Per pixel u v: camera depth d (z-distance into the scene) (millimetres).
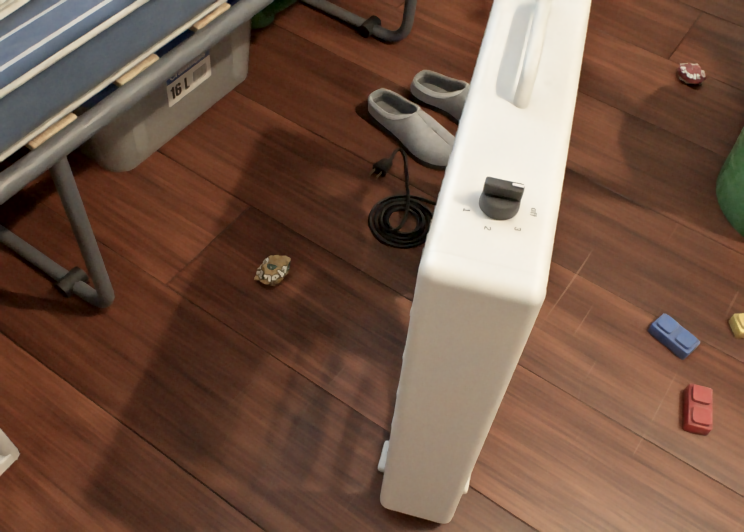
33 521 915
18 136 778
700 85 1438
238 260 1154
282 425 1001
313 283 1135
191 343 1066
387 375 1051
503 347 574
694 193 1276
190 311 1097
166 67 879
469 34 1497
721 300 1149
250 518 928
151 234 1175
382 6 1537
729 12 1577
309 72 1411
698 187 1284
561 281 1157
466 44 1478
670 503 962
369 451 985
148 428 990
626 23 1540
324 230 1194
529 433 1010
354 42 1467
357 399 1028
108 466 958
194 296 1112
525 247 542
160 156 1271
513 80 646
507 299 527
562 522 942
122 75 862
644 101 1405
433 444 742
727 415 1038
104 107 832
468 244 541
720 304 1145
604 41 1503
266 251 1166
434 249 539
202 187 1235
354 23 1479
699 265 1187
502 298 527
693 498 968
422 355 614
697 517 953
